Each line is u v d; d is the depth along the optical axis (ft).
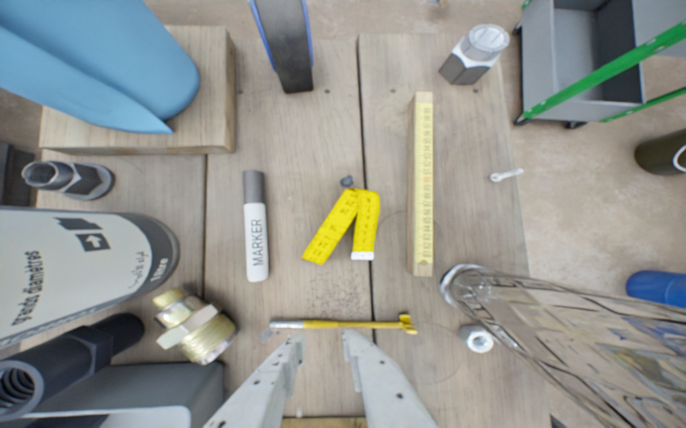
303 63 0.447
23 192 2.112
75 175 0.445
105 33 0.292
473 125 0.554
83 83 0.317
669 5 1.245
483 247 0.520
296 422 0.450
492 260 0.517
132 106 0.387
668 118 2.468
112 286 0.349
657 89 2.505
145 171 0.516
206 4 2.456
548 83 1.931
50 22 0.253
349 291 0.499
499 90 0.568
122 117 0.414
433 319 0.497
